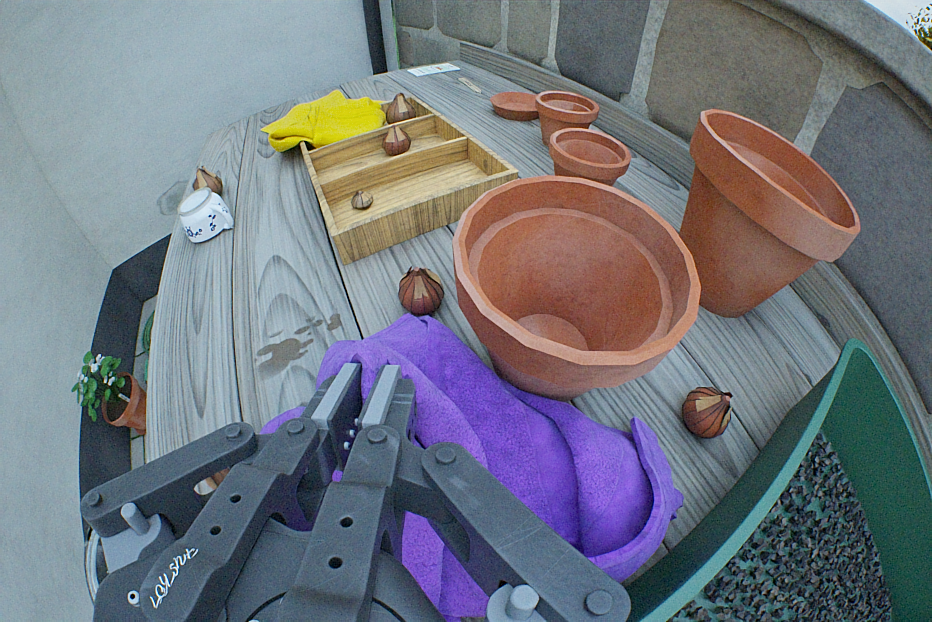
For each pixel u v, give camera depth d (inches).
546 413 7.14
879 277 6.73
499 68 25.59
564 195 7.88
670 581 4.22
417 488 2.91
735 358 9.38
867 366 5.23
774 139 8.37
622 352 4.82
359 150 16.57
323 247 12.93
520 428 7.10
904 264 5.24
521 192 7.65
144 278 51.98
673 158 15.27
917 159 3.21
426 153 14.71
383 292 11.44
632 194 14.95
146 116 33.04
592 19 15.49
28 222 20.84
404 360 5.35
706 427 7.32
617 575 4.67
